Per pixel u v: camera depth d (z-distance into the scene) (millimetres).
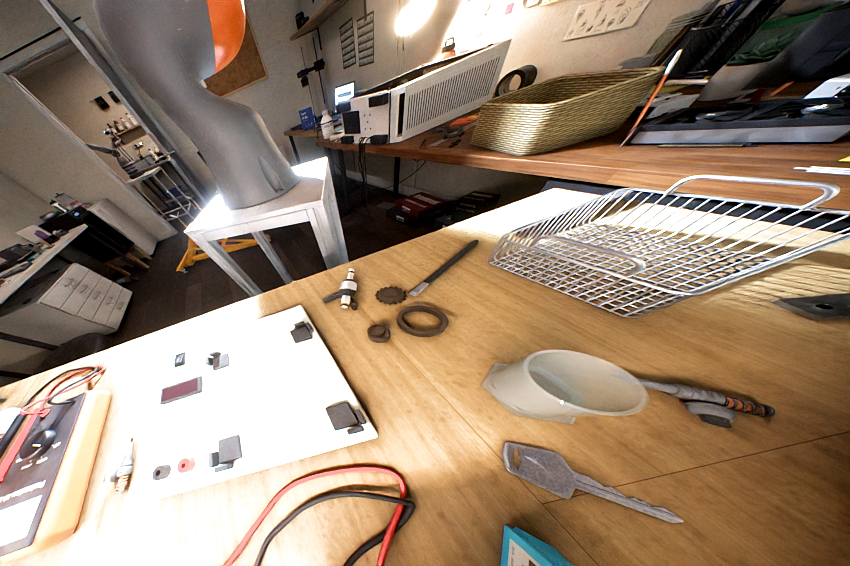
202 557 146
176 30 326
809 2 424
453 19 990
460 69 780
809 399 116
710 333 145
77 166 2306
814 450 105
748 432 114
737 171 330
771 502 100
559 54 787
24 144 2082
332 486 151
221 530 153
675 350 145
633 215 224
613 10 655
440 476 138
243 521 152
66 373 341
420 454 148
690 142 397
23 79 2913
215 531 153
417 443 152
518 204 289
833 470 100
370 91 1051
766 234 175
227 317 314
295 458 160
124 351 334
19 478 199
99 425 238
